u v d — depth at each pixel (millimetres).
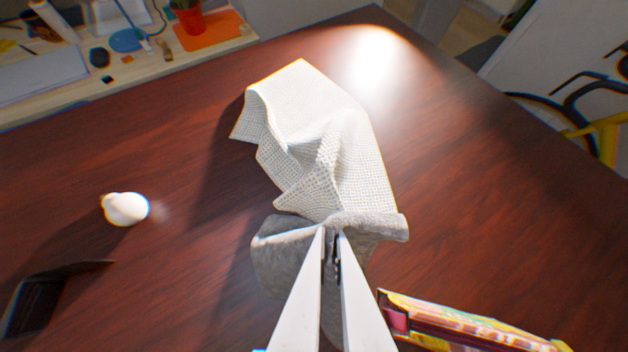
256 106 531
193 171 462
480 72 1339
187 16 857
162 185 445
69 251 383
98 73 821
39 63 813
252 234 405
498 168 484
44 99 755
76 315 341
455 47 2169
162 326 337
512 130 535
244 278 371
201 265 378
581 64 990
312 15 1574
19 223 403
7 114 721
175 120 524
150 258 381
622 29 859
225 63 624
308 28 714
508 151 506
